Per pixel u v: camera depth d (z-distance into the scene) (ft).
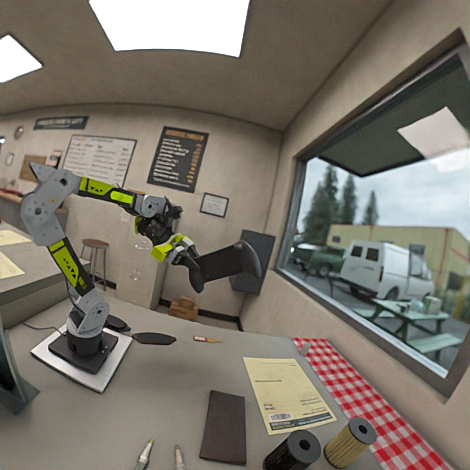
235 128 6.735
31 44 2.624
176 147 6.860
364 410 0.661
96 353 1.060
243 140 6.729
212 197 6.823
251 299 6.118
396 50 0.942
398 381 0.701
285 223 5.412
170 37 3.102
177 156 6.863
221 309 6.882
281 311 3.810
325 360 1.507
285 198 5.408
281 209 5.553
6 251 1.419
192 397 0.972
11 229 2.116
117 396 0.812
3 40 1.950
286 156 5.897
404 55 0.852
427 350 2.271
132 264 5.342
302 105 4.608
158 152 6.899
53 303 1.497
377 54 1.326
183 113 6.830
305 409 0.841
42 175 0.670
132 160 6.967
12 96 5.466
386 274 11.131
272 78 3.961
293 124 5.532
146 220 1.435
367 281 12.744
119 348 1.260
